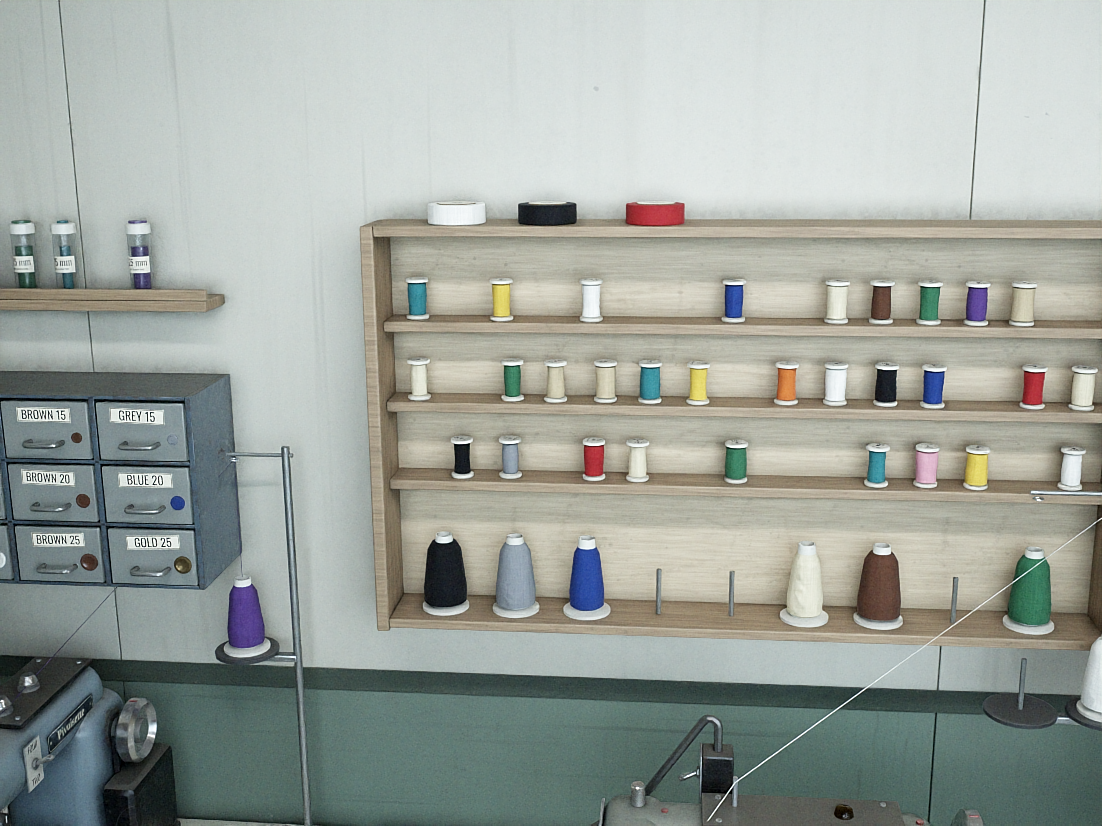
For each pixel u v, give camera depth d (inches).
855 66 63.76
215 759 76.84
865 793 73.07
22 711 64.82
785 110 64.60
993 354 65.94
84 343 71.38
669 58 64.57
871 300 65.91
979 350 65.96
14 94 68.42
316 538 72.76
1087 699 63.20
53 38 67.49
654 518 69.90
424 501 71.02
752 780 73.59
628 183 66.26
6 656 76.52
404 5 65.27
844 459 68.04
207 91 67.33
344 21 65.76
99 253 70.04
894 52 63.41
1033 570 65.69
